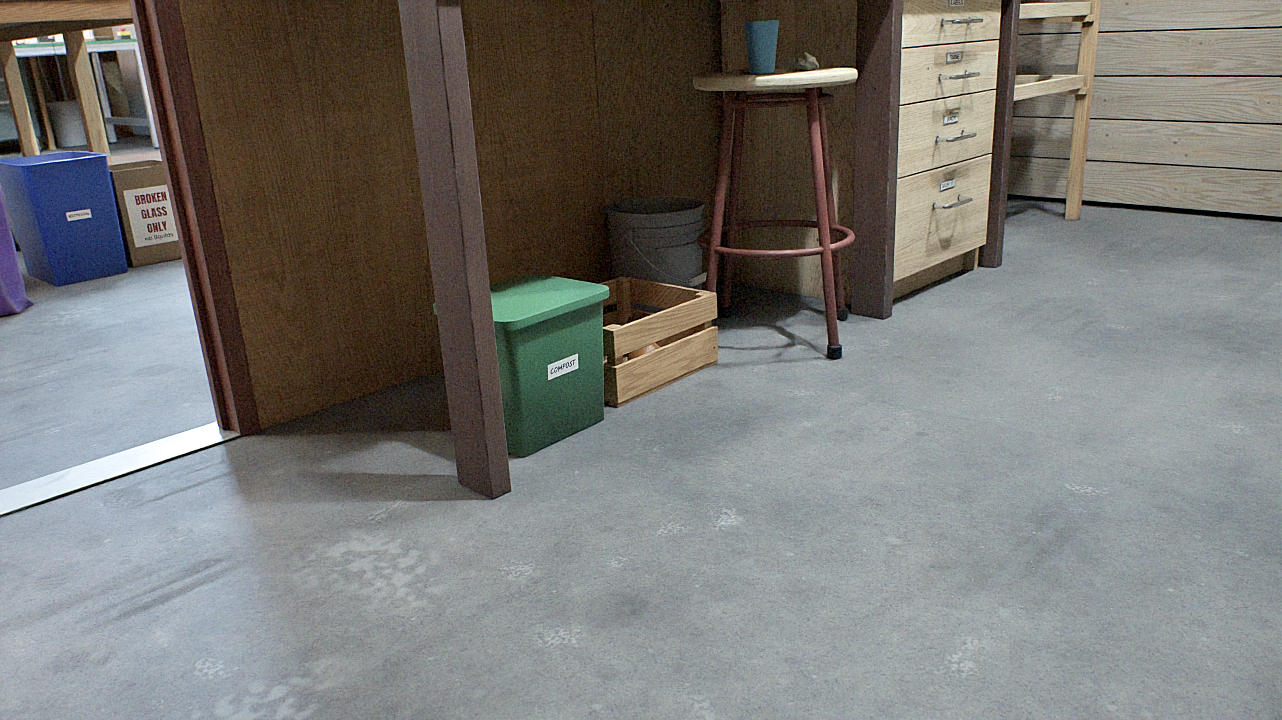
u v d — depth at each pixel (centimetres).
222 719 98.3
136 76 766.7
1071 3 276.1
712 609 112.7
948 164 230.6
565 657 105.5
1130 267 249.5
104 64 843.2
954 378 180.0
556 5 202.7
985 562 119.1
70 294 283.7
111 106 846.2
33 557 132.7
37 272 303.7
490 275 204.2
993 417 161.7
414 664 105.6
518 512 138.3
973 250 253.1
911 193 218.2
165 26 148.5
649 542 128.3
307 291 174.7
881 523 129.8
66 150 765.7
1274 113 283.2
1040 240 283.9
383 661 106.4
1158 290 228.1
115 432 176.1
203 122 155.5
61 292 286.9
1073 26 316.3
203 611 117.7
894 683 98.4
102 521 142.1
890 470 144.8
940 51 215.2
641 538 129.4
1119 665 99.0
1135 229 291.6
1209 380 172.2
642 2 220.3
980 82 232.1
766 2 223.5
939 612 109.7
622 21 217.0
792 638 106.6
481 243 131.6
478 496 143.8
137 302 269.7
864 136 207.5
